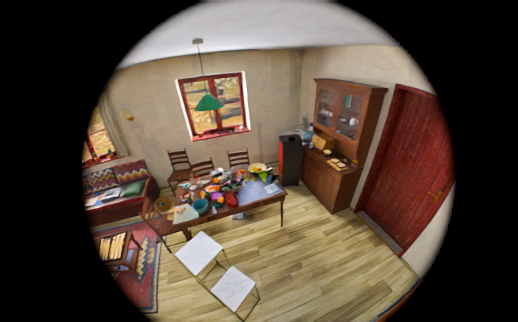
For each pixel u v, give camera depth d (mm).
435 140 1450
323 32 1228
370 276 1874
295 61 3026
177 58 2357
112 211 2600
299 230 2524
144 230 2578
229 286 1424
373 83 1840
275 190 2171
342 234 2419
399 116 1788
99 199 2609
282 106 3455
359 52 1866
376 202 2438
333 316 1564
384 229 2378
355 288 1781
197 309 1664
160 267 2068
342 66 2203
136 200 2675
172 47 1407
